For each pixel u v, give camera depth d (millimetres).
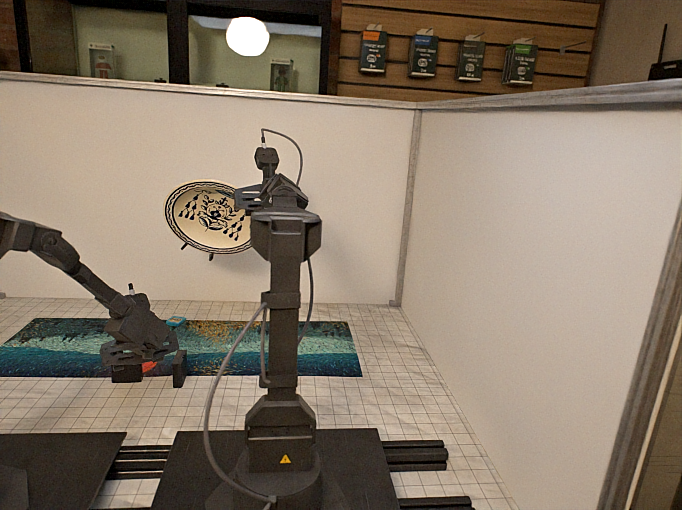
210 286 1571
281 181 915
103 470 766
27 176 1408
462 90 2048
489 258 952
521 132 839
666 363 506
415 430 993
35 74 1315
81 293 1528
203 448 831
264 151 1039
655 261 528
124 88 1369
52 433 842
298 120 1449
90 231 1475
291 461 674
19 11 1463
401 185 1545
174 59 1537
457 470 886
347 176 1516
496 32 1991
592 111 645
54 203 1438
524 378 801
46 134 1380
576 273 669
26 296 1511
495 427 902
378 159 1512
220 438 859
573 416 665
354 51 1964
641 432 531
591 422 627
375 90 2016
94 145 1404
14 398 1006
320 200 1529
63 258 673
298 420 662
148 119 1400
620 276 581
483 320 971
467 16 1980
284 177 924
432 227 1325
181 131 1420
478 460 917
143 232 1494
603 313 610
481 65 1956
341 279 1616
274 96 1403
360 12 1923
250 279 1579
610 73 1972
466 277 1068
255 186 1044
